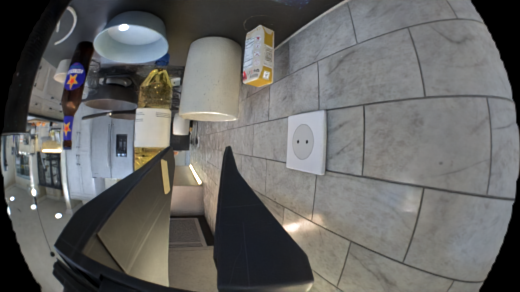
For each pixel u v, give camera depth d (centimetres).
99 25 16.9
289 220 30.8
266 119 39.7
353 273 17.2
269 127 38.4
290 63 31.3
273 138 36.8
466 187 7.0
